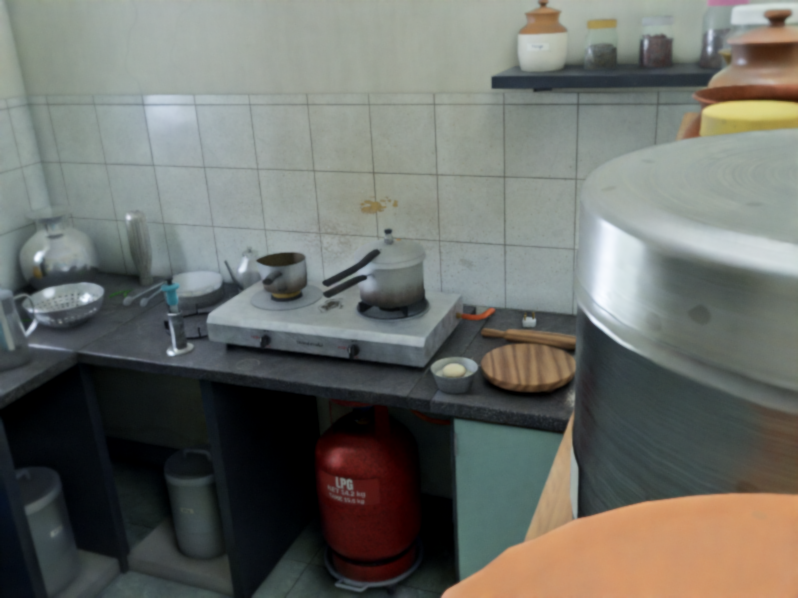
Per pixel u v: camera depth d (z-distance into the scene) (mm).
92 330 2424
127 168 2734
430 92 2258
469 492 1976
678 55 1994
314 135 2431
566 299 2325
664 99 2036
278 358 2167
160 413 3108
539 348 2039
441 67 2221
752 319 140
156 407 3104
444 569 2561
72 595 2458
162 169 2682
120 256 2887
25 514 2206
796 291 133
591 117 2117
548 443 1845
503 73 1992
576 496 209
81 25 2602
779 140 225
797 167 194
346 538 2341
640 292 160
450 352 2143
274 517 2583
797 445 141
